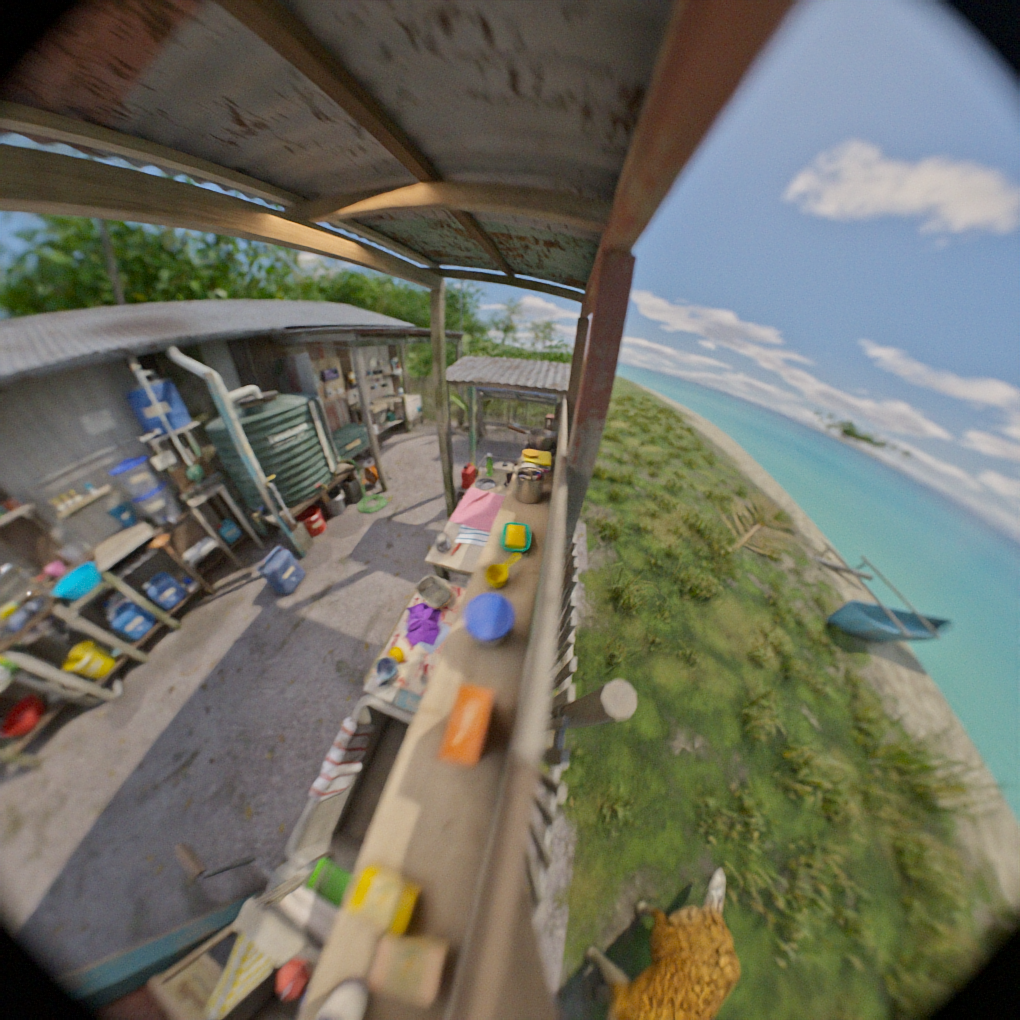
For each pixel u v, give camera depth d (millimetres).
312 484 2107
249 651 1176
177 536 1187
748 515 3139
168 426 991
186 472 1211
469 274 1184
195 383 1310
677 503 3076
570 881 483
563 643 784
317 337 1916
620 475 3656
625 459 4243
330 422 3333
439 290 1242
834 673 1042
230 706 842
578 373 1416
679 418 8775
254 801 515
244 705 885
